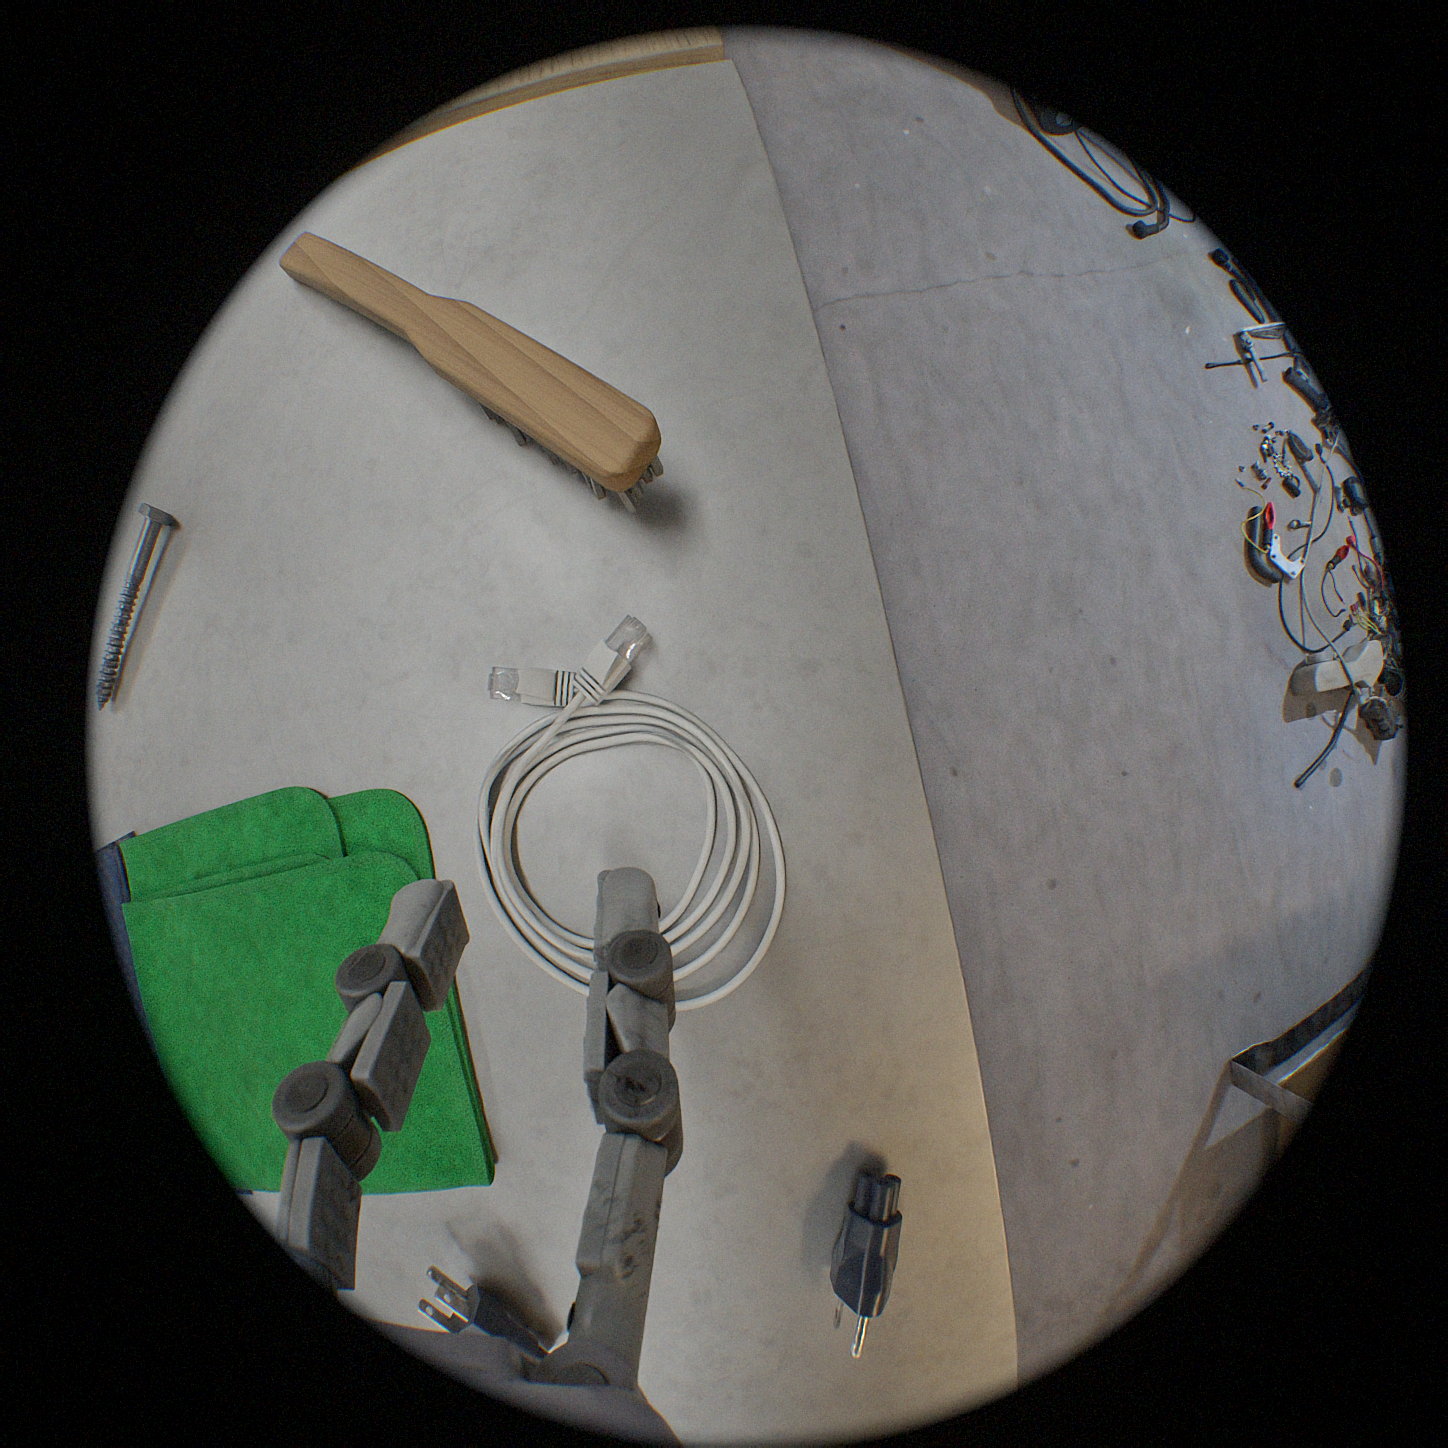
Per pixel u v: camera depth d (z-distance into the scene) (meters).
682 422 0.233
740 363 0.235
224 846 0.216
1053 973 1.072
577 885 0.223
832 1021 0.221
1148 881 1.084
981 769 1.092
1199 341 1.155
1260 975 1.076
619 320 0.236
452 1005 0.216
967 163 1.170
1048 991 1.070
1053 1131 1.054
